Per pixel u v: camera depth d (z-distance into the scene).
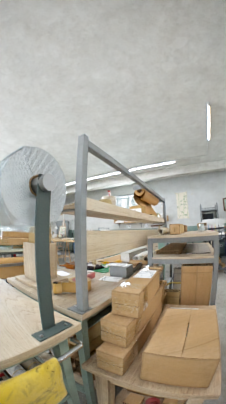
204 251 0.932
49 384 0.164
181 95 1.880
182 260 0.864
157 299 0.626
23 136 2.843
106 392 0.306
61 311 0.479
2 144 2.991
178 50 1.138
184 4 0.536
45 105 2.082
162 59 1.312
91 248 0.557
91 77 1.644
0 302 0.382
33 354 0.207
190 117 2.360
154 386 0.236
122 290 0.464
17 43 0.930
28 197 0.352
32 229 0.783
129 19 0.827
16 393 0.104
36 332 0.269
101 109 2.305
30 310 0.379
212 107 1.996
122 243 0.771
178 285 1.056
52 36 0.966
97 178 5.795
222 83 1.454
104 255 0.624
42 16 0.689
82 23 0.863
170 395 0.193
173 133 2.924
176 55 1.216
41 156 0.394
